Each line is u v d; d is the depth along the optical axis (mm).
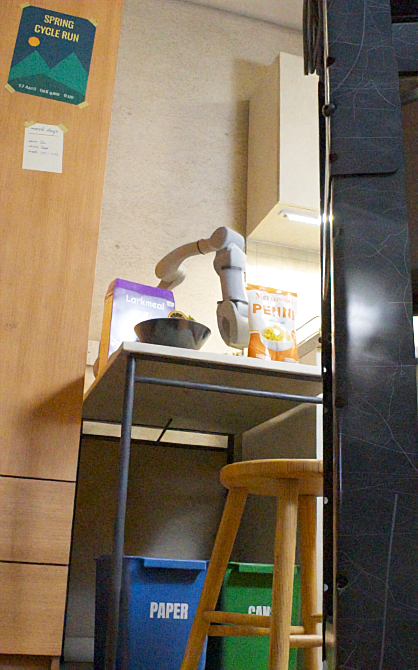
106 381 1888
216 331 2618
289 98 2630
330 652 670
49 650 1582
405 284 527
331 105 579
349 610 461
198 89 2910
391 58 589
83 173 1953
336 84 588
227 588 1662
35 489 1677
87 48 2074
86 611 2212
